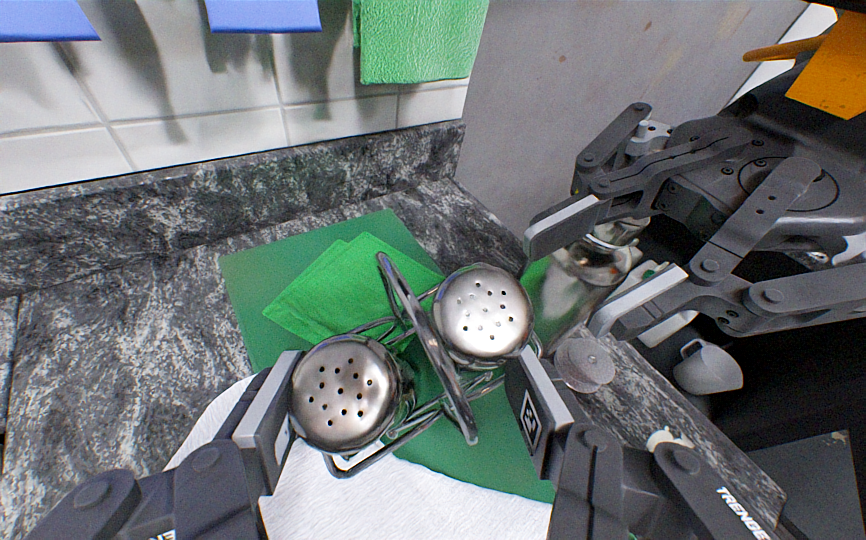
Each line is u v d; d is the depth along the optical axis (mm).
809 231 124
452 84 464
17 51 232
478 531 248
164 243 368
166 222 354
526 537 250
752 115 153
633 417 337
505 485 277
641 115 172
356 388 94
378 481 248
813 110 134
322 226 450
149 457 255
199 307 344
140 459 253
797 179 124
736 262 119
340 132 417
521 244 489
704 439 333
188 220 366
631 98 805
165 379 293
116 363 296
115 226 328
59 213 295
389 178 494
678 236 1526
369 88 398
